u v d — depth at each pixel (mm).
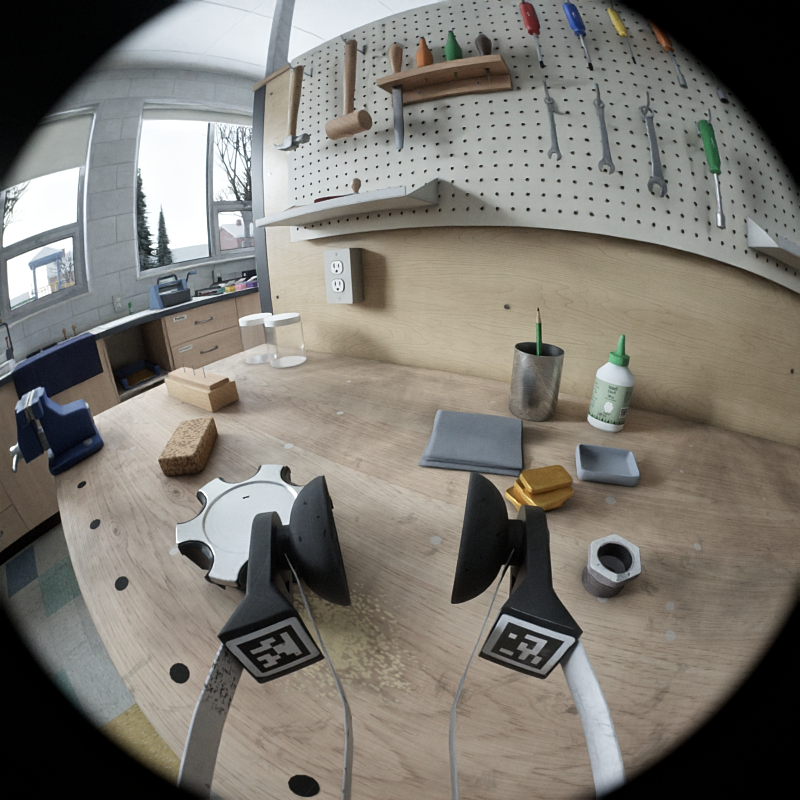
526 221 440
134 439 427
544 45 265
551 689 132
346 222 605
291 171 619
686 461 322
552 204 407
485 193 453
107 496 294
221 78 1477
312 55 453
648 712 85
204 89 1420
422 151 470
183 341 1593
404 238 590
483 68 316
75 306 1278
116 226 1377
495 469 357
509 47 296
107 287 1461
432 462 376
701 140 213
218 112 1695
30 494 786
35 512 801
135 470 352
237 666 51
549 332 520
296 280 775
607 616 173
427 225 527
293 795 65
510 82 329
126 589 185
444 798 69
